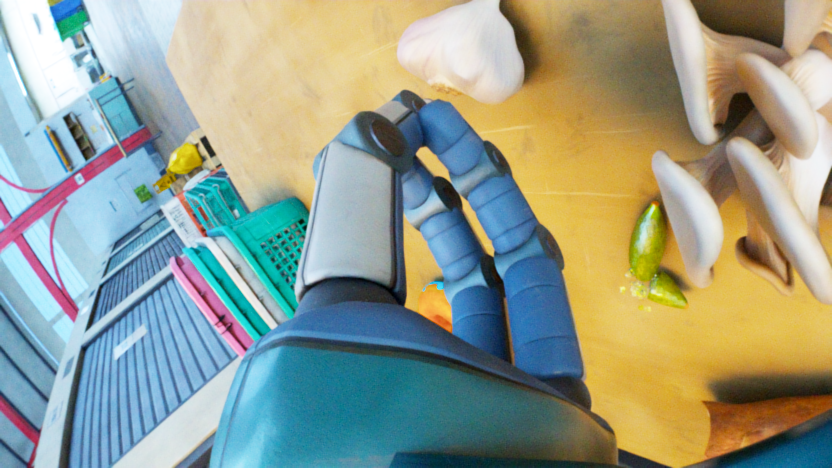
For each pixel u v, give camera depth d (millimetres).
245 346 500
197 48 515
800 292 149
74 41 8431
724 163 116
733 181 116
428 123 100
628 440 356
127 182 7963
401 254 68
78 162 7057
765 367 188
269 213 545
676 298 200
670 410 281
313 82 356
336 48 301
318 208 69
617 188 208
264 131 515
